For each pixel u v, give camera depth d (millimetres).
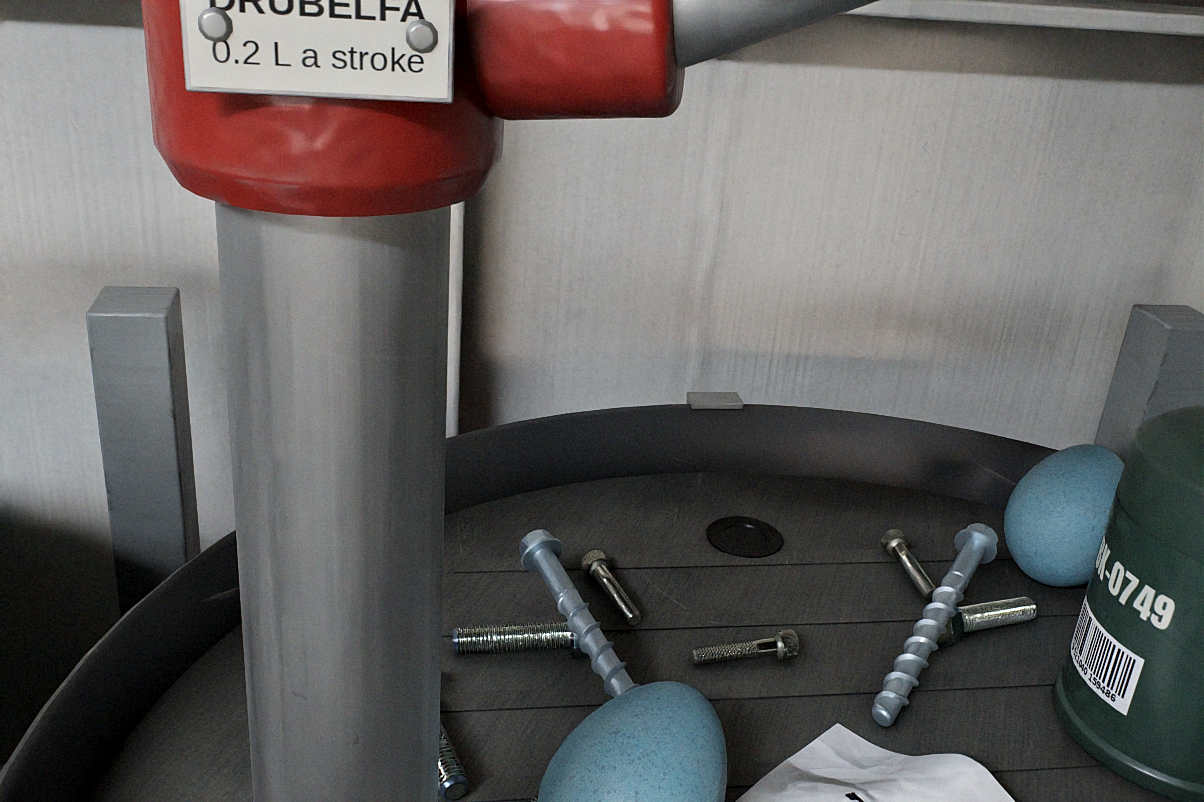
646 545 591
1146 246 823
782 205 767
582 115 198
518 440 620
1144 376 723
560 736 457
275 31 172
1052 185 791
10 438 751
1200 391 721
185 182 196
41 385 739
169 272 722
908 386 841
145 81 673
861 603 558
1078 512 555
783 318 802
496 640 495
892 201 778
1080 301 833
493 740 452
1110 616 450
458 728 457
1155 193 806
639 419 648
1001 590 578
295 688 239
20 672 826
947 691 501
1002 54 746
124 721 437
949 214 788
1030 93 761
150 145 688
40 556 790
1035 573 571
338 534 223
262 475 221
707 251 772
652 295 779
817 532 616
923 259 800
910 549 606
